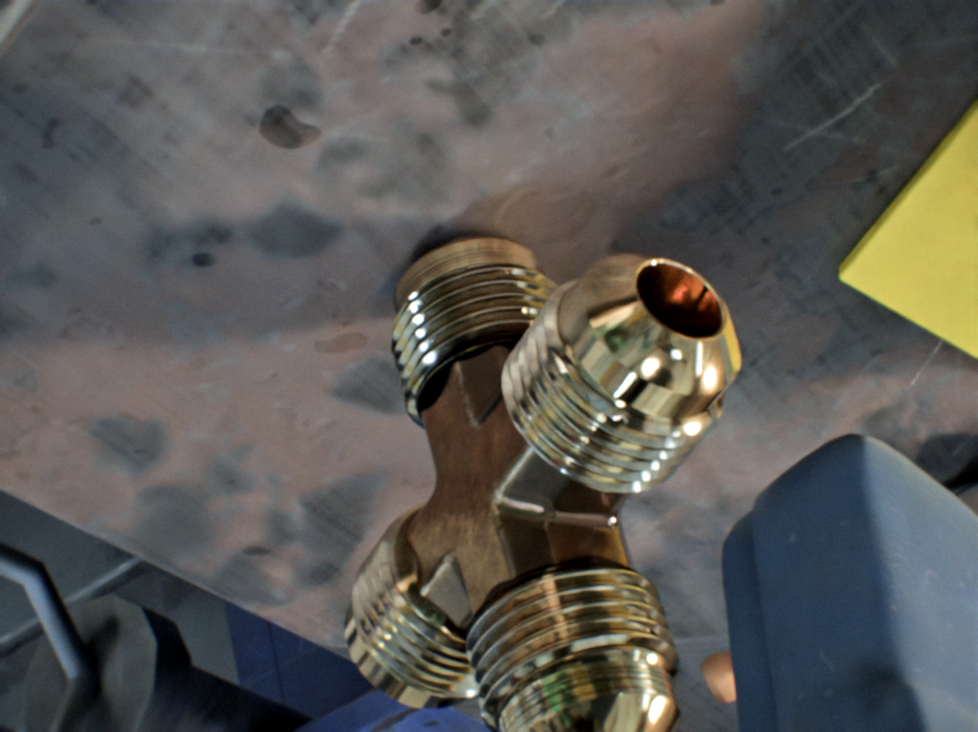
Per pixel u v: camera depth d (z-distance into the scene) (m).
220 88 0.159
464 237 0.178
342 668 0.444
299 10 0.155
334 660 0.446
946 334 0.196
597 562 0.157
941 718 0.105
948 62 0.176
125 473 0.197
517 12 0.160
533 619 0.154
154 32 0.153
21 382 0.182
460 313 0.171
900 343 0.209
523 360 0.156
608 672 0.152
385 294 0.184
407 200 0.175
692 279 0.155
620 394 0.150
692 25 0.165
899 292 0.194
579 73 0.167
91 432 0.191
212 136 0.163
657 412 0.151
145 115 0.160
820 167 0.183
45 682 0.376
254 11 0.154
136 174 0.165
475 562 0.163
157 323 0.180
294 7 0.154
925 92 0.178
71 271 0.172
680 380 0.149
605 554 0.160
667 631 0.157
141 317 0.179
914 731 0.102
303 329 0.186
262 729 0.393
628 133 0.174
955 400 0.220
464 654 0.171
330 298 0.183
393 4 0.156
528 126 0.171
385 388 0.195
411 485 0.210
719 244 0.189
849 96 0.177
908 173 0.187
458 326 0.170
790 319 0.201
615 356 0.149
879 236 0.190
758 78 0.172
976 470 0.233
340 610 0.226
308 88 0.162
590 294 0.151
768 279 0.195
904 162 0.186
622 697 0.151
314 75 0.161
